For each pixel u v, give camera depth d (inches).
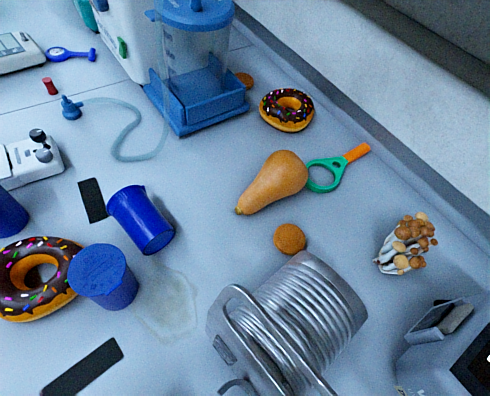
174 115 19.05
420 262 13.61
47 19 24.97
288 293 10.95
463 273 16.51
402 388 12.07
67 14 25.74
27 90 20.21
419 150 15.72
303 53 19.48
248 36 26.68
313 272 11.42
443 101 13.69
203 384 12.25
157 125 19.85
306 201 17.90
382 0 16.43
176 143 19.19
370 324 14.38
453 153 14.34
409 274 16.08
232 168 18.61
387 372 13.32
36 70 21.40
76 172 17.10
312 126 21.61
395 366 13.49
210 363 12.69
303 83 23.57
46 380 11.74
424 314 14.97
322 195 18.29
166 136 19.41
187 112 17.96
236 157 19.13
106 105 20.32
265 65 25.10
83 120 19.33
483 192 14.00
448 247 17.32
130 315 13.34
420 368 11.22
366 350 13.71
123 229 15.54
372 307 14.84
